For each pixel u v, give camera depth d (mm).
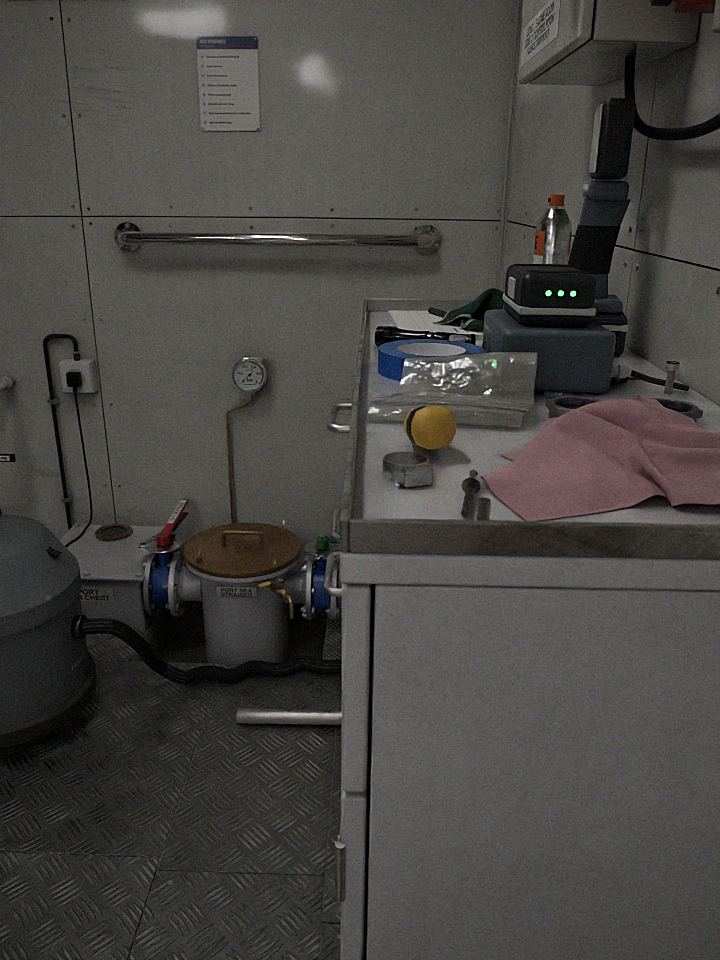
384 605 436
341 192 1961
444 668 451
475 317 1105
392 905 525
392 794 488
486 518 433
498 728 466
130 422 2205
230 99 1881
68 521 2300
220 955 1165
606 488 501
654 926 528
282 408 2179
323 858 1342
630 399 614
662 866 506
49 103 1895
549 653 445
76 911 1232
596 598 431
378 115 1891
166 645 2182
